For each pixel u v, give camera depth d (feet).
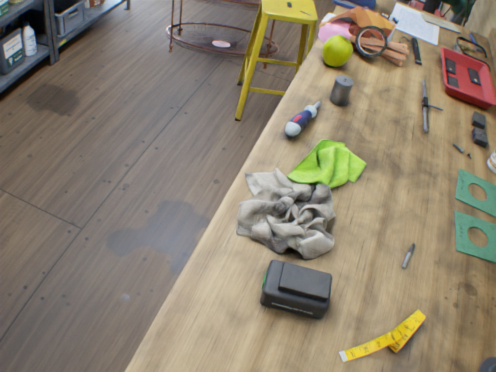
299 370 2.262
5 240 5.719
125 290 5.540
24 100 7.729
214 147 7.532
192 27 10.248
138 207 6.460
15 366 4.597
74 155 6.971
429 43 5.170
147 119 7.786
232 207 2.951
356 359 2.341
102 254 5.841
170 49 9.333
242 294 2.529
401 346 2.340
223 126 7.930
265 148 3.382
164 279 5.735
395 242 2.941
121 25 9.952
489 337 2.513
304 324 2.451
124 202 6.484
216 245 2.731
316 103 3.770
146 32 9.843
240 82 8.848
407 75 4.492
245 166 3.223
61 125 7.400
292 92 3.933
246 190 3.069
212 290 2.519
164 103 8.149
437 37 5.350
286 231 2.738
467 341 2.482
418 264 2.840
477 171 3.597
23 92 7.883
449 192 3.359
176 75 8.805
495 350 2.451
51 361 4.741
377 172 3.384
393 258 2.847
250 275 2.622
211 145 7.555
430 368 2.341
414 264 2.836
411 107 4.082
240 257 2.697
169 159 7.199
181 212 6.513
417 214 3.146
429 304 2.638
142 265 5.825
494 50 5.272
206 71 9.037
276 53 9.371
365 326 2.487
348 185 3.242
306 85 4.044
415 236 3.001
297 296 2.389
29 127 7.266
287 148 3.417
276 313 2.476
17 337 4.846
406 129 3.826
